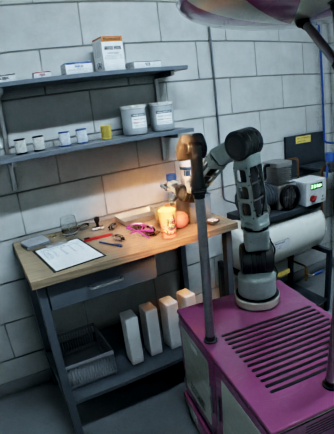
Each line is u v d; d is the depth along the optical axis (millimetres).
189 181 1670
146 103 2066
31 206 1895
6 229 1859
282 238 2174
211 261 2506
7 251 1883
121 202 2121
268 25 952
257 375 1153
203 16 914
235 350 1293
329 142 2682
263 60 2372
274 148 2563
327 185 2904
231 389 1158
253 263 1478
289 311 1480
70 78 1622
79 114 1910
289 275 2763
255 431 1026
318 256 3030
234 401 1147
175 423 1745
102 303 2197
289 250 2232
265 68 2392
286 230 2194
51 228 1967
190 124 2221
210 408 1404
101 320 2217
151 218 1983
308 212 2311
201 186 1184
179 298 1973
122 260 1567
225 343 1340
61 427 1779
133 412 1845
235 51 2260
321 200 2279
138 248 1627
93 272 1518
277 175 2191
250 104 2393
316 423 983
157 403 1891
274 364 1193
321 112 2715
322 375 1106
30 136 1821
